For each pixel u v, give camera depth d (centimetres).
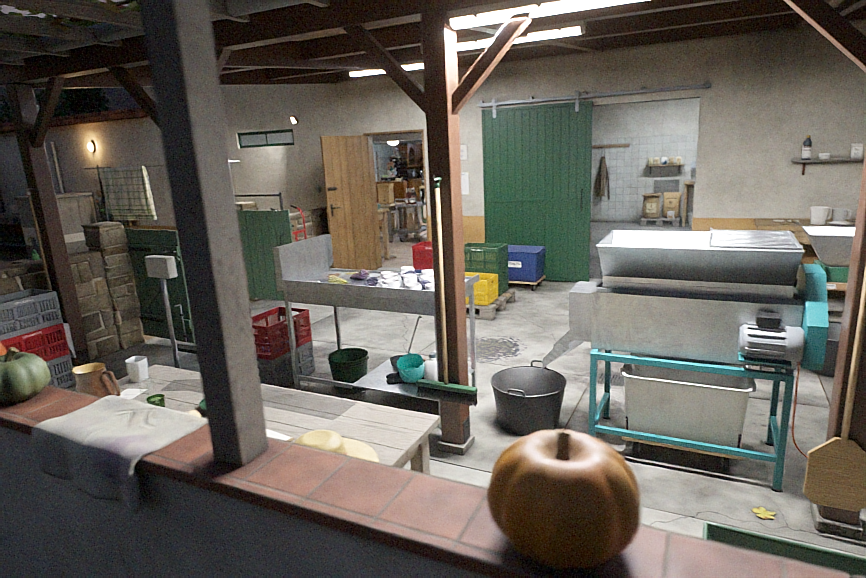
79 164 1141.5
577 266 732.2
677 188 1181.1
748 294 291.7
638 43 638.6
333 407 241.1
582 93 684.2
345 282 401.1
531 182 731.9
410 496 134.6
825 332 258.2
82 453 165.4
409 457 219.1
